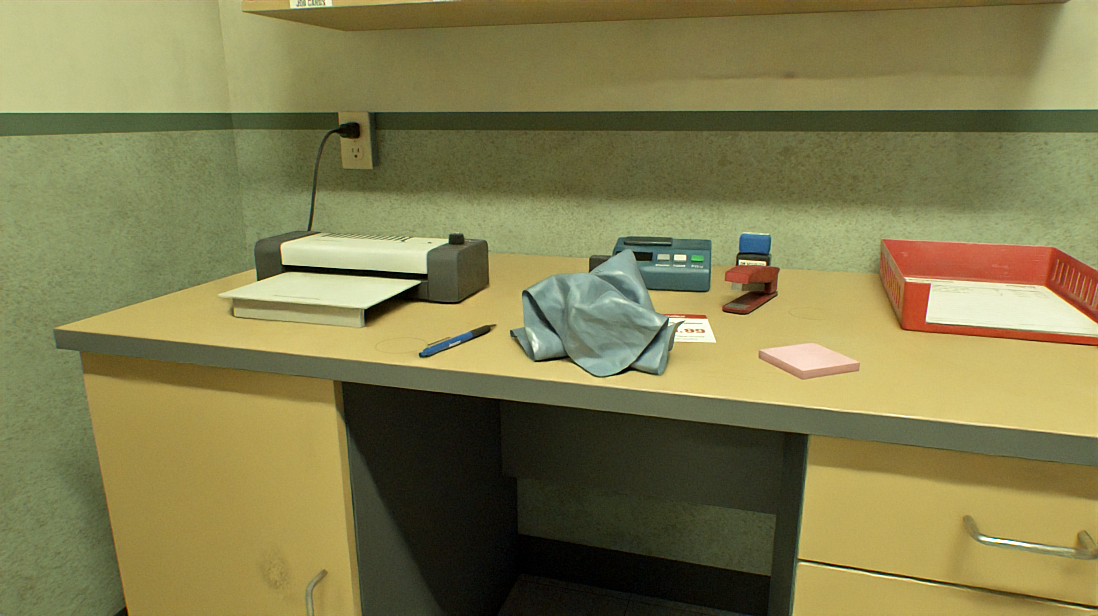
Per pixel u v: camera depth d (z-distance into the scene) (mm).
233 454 950
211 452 960
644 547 1546
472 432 1308
